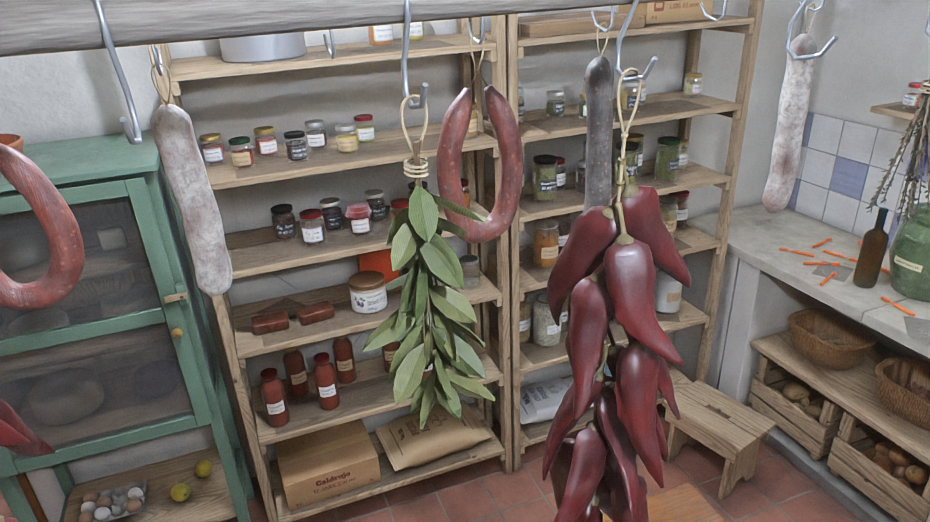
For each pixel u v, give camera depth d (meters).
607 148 0.910
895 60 2.357
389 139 2.082
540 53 2.316
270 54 1.709
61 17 0.359
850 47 2.513
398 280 0.554
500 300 2.267
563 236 2.448
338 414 2.245
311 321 2.111
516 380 2.449
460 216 0.870
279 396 2.147
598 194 0.939
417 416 2.632
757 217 2.871
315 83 2.068
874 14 2.397
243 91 1.998
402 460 2.470
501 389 2.473
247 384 2.358
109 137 1.859
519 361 2.416
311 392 2.367
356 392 2.355
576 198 2.295
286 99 2.055
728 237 2.689
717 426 2.418
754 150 2.895
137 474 2.327
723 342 2.846
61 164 1.614
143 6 0.372
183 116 0.696
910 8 2.271
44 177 0.676
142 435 1.875
